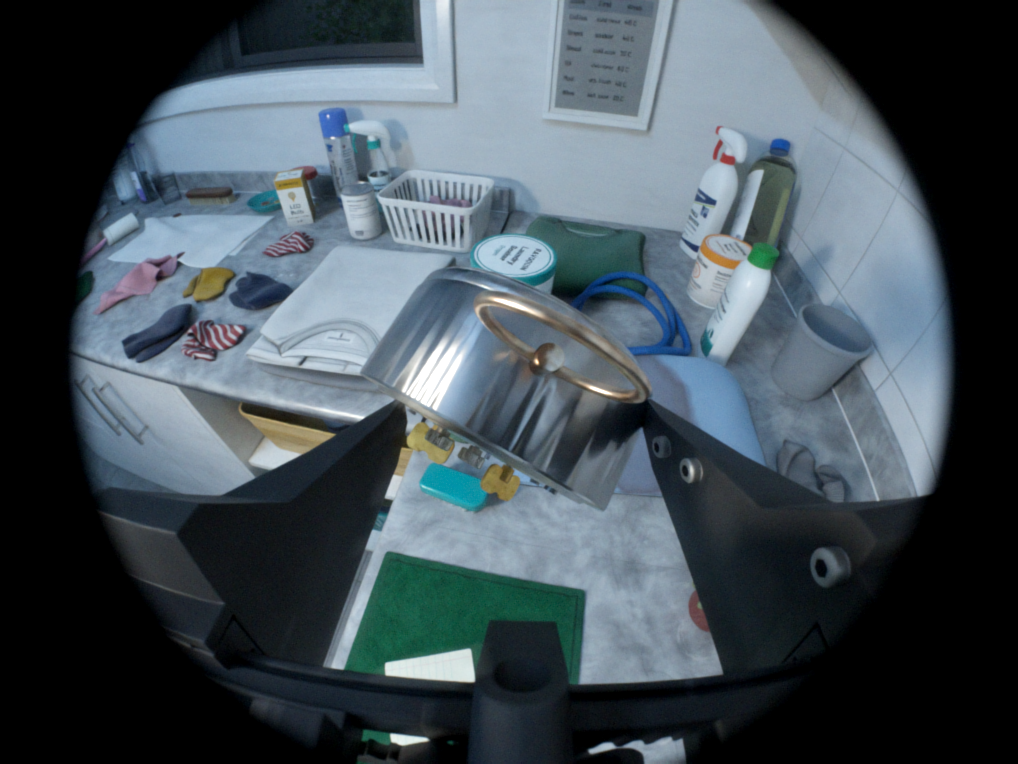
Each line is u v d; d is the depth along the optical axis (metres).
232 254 0.812
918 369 0.429
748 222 0.750
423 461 0.483
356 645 0.337
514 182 0.947
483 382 0.097
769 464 0.494
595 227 0.933
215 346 0.597
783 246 0.812
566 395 0.100
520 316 0.103
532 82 0.781
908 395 0.443
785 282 0.784
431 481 0.431
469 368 0.099
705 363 0.549
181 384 0.565
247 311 0.675
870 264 0.547
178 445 0.839
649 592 0.383
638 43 0.680
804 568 0.057
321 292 0.646
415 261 0.728
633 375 0.071
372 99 0.839
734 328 0.553
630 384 0.111
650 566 0.402
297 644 0.073
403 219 0.800
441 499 0.430
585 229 0.918
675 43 0.679
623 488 0.455
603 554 0.411
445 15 0.698
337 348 0.564
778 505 0.069
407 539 0.415
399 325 0.119
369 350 0.558
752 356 0.642
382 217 0.944
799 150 0.762
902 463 0.425
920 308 0.434
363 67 0.813
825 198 0.679
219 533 0.055
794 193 0.794
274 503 0.067
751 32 0.628
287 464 0.085
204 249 0.818
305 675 0.053
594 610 0.371
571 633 0.354
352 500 0.094
